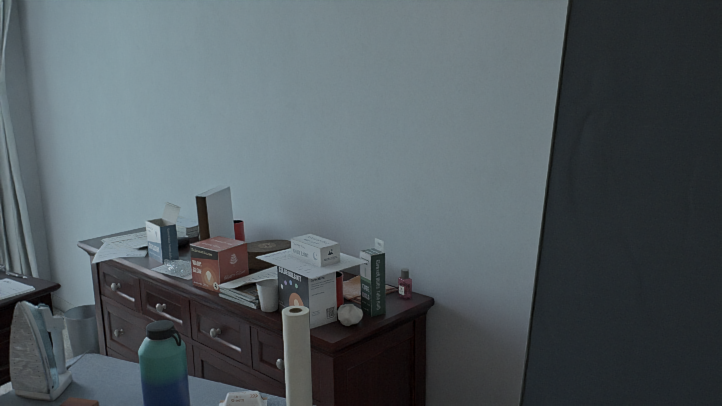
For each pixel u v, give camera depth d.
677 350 1.406
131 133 3.527
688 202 1.386
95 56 3.651
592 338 1.531
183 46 3.060
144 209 3.573
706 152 1.361
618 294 1.488
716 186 1.350
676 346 1.407
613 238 1.494
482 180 2.076
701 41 1.364
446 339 2.288
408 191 2.290
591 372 1.534
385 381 2.209
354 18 2.321
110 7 3.449
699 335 1.377
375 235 2.433
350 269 2.555
